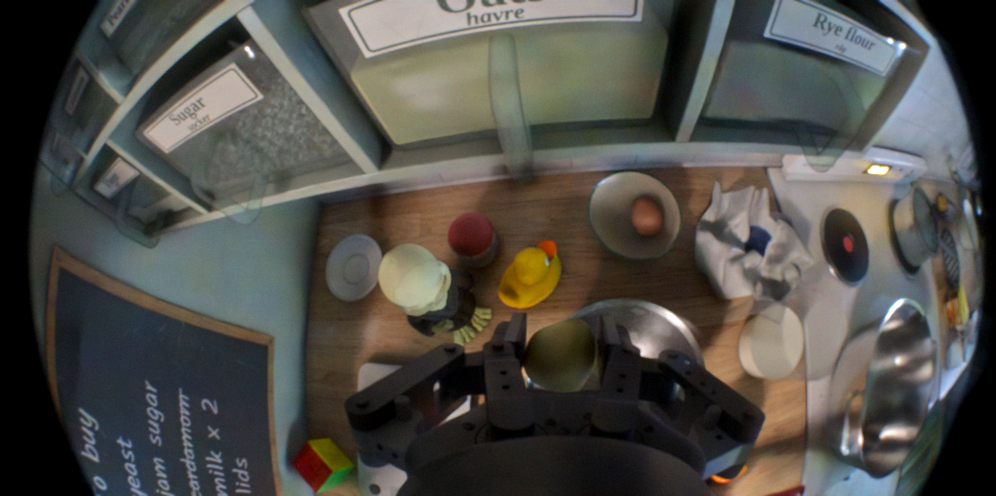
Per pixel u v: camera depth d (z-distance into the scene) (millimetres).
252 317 418
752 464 367
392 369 484
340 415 488
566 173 564
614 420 85
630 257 479
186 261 303
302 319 539
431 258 353
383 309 535
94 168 142
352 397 105
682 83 136
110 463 99
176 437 219
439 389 145
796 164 440
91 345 130
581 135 172
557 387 166
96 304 148
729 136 160
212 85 108
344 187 194
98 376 130
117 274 189
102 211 162
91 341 131
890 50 66
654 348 428
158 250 256
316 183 189
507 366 121
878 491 664
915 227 324
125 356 178
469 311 472
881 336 354
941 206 353
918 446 607
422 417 109
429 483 53
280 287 492
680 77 136
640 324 423
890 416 289
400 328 521
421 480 55
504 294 457
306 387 510
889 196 438
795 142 153
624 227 515
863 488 738
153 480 154
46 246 75
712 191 517
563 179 561
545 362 169
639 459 51
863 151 140
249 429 348
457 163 181
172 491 175
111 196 158
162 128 120
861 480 769
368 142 171
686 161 531
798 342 376
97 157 144
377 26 105
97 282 153
